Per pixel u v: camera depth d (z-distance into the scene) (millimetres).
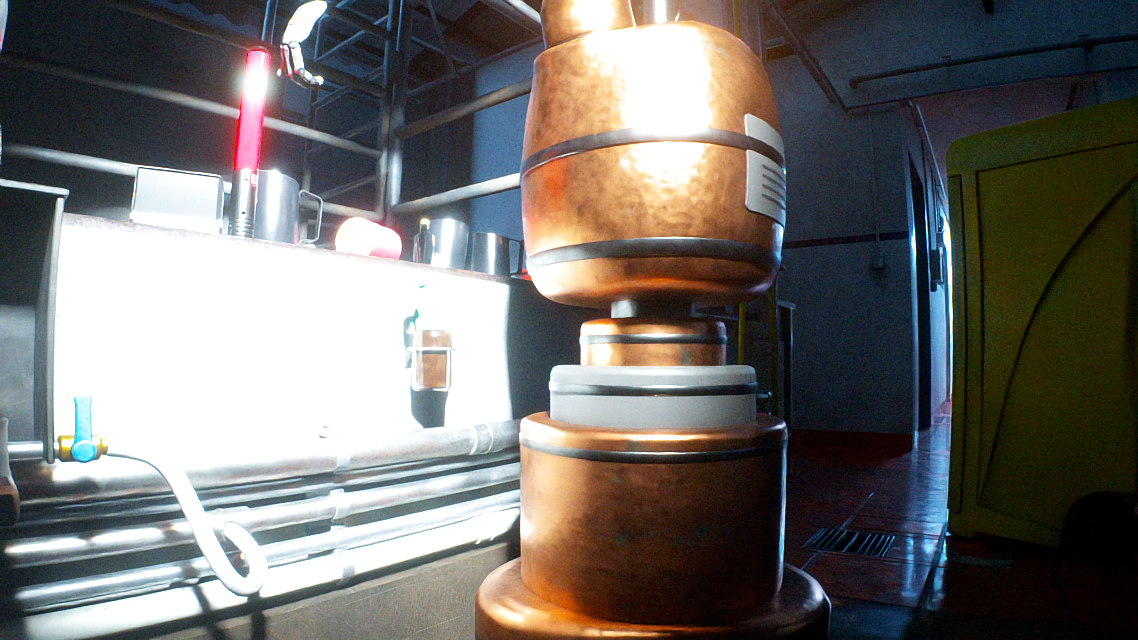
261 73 820
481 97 1748
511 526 1095
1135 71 2768
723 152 726
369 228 1028
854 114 3824
